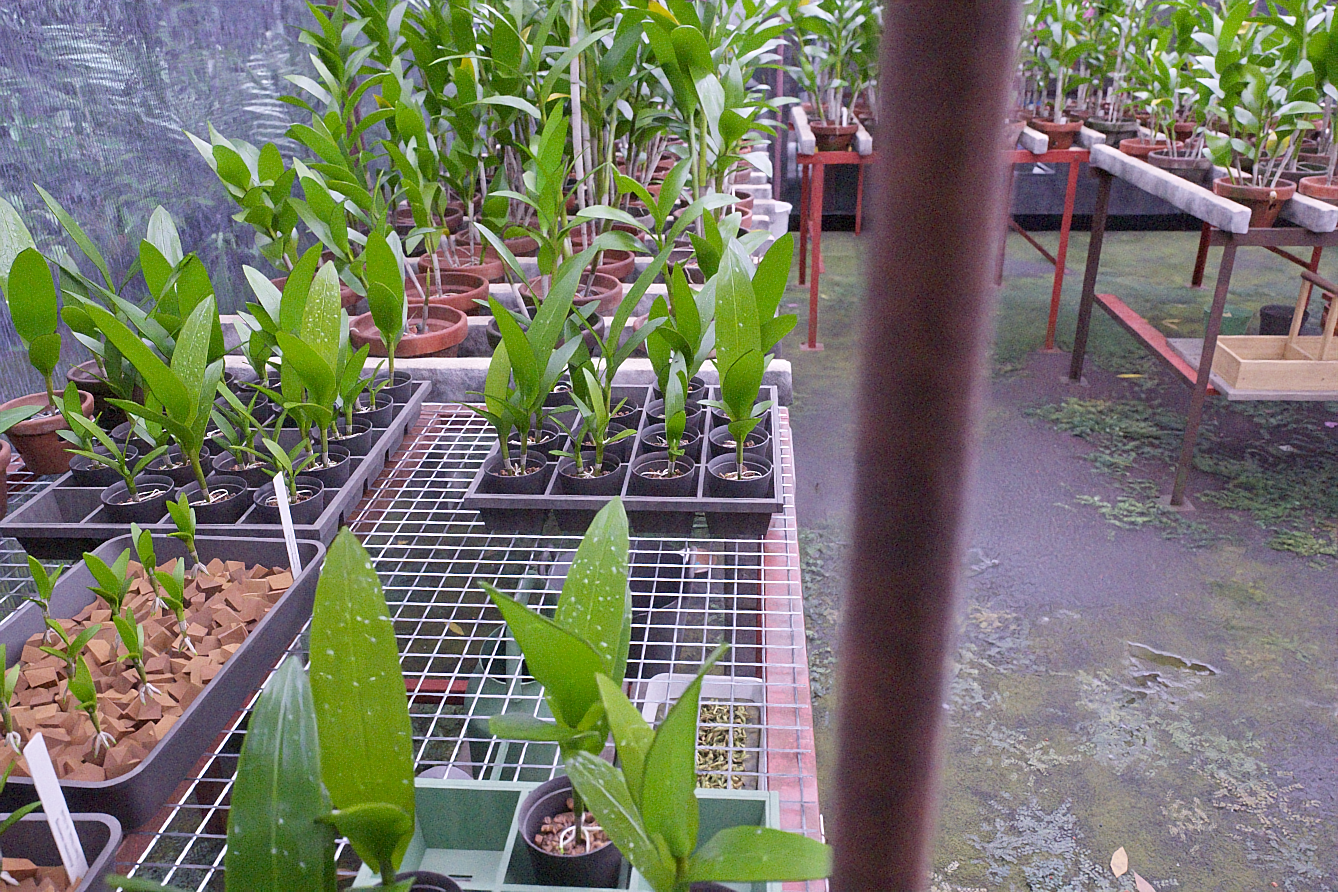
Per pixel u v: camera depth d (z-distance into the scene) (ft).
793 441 10.164
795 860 1.350
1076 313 13.819
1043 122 11.706
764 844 1.417
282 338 3.021
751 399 3.126
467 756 4.342
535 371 3.170
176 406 3.008
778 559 3.182
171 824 5.576
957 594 0.454
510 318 3.043
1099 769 5.850
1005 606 7.401
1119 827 5.446
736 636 4.985
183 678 2.479
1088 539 8.272
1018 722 6.235
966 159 0.358
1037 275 15.799
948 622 0.445
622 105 6.839
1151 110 10.190
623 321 3.397
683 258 6.299
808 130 12.171
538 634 1.577
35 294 3.559
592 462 3.427
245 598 2.760
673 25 5.486
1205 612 7.288
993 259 0.385
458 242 6.629
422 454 4.095
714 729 4.343
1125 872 5.169
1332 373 8.114
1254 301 14.331
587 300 5.287
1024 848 5.325
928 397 0.394
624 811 1.567
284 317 3.642
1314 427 10.238
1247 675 6.619
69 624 2.662
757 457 3.368
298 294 3.644
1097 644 6.956
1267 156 9.357
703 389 3.963
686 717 1.430
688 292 3.484
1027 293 14.772
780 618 2.883
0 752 2.212
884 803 0.482
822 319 13.890
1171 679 6.594
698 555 8.076
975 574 7.811
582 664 1.628
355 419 3.731
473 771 3.903
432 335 4.772
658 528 3.303
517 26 5.960
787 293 15.100
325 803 1.488
